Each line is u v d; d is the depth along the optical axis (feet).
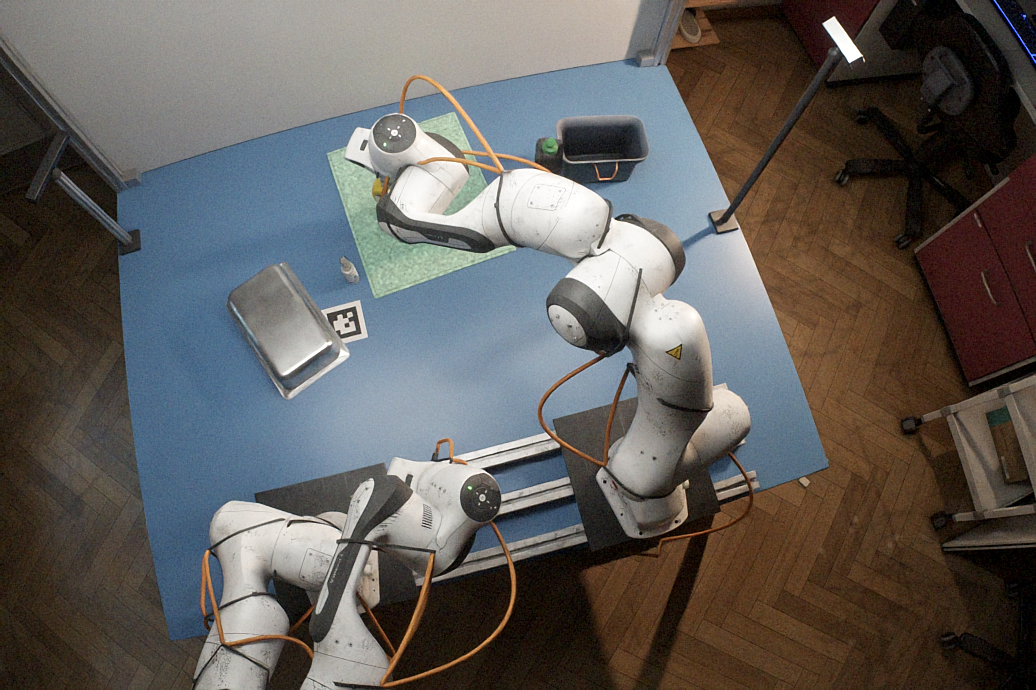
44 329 7.351
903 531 6.946
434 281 5.040
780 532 6.934
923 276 7.828
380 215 3.468
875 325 7.658
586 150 5.315
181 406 4.711
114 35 3.760
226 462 4.608
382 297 4.994
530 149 5.393
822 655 6.543
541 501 4.474
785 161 8.274
